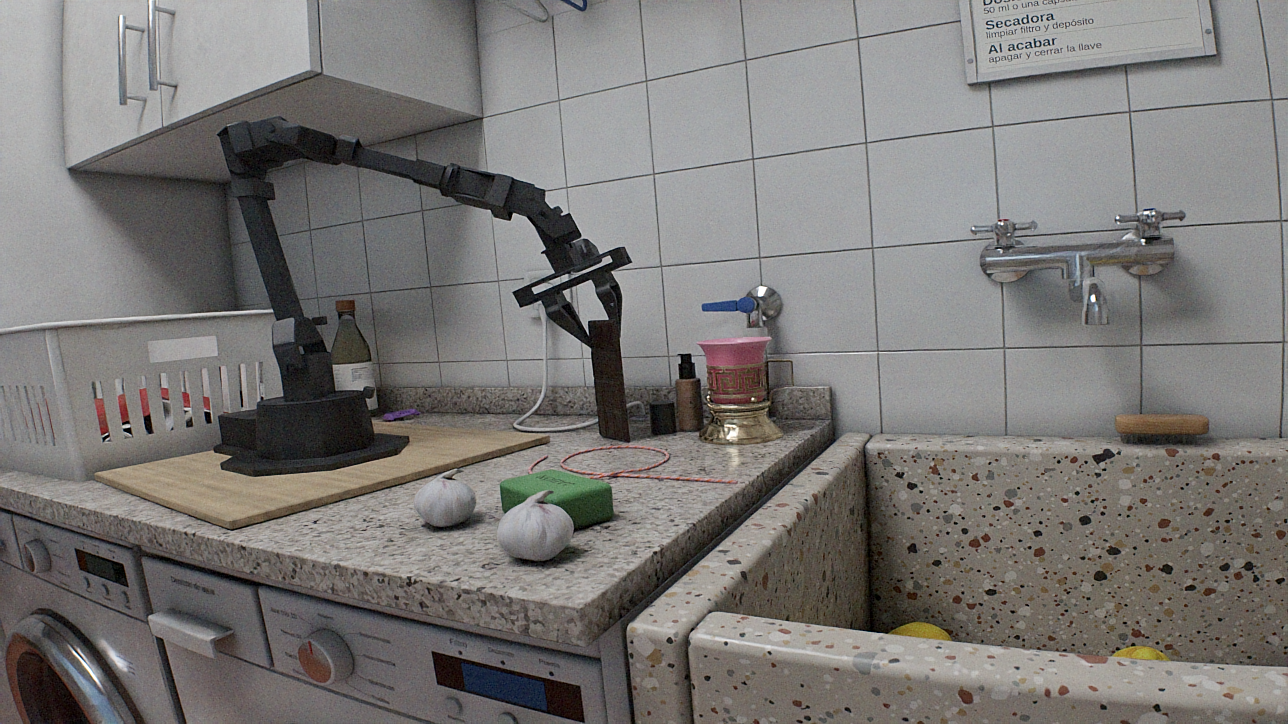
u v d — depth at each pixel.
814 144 0.917
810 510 0.646
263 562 0.538
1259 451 0.681
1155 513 0.731
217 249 1.453
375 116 1.081
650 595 0.478
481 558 0.492
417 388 1.264
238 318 0.992
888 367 0.914
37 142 1.127
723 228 0.988
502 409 1.184
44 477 0.839
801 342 0.960
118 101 1.064
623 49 1.018
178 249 1.376
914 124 0.860
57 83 1.150
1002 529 0.806
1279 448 0.679
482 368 1.212
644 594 0.470
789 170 0.937
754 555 0.519
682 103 0.990
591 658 0.472
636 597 0.460
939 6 0.826
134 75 1.035
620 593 0.442
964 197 0.847
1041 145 0.801
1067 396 0.825
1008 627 0.815
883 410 0.924
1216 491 0.702
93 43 1.090
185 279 1.390
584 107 1.059
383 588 0.477
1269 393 0.727
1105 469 0.750
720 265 0.997
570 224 0.848
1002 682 0.326
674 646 0.403
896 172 0.878
